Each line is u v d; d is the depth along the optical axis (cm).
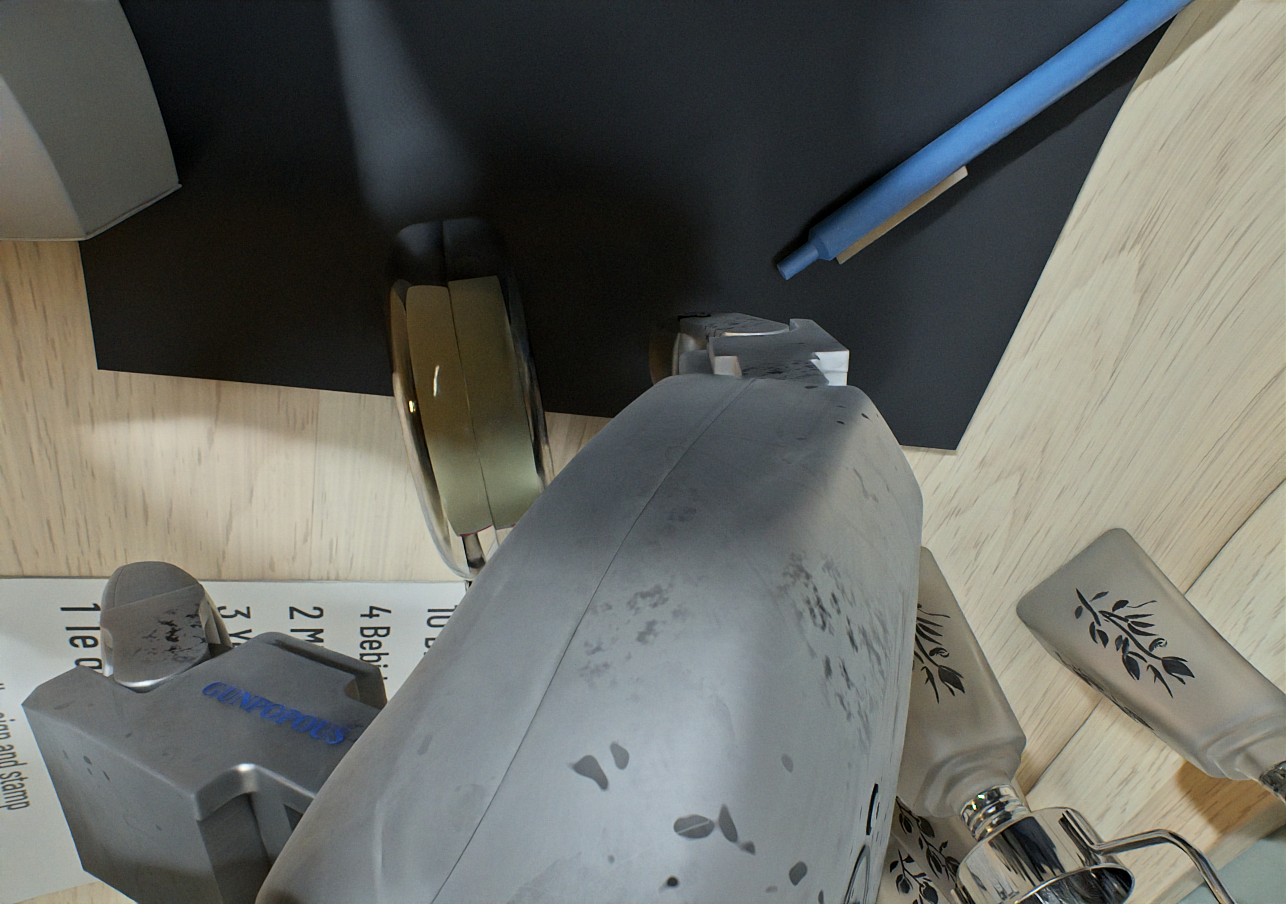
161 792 7.3
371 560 22.5
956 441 24.8
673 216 18.5
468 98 16.1
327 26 14.7
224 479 20.0
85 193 11.6
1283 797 24.2
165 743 7.6
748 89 17.3
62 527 19.6
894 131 18.6
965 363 23.2
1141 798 35.0
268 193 16.2
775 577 5.5
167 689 8.5
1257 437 29.2
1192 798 33.0
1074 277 22.9
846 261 20.3
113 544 20.2
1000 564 29.6
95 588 20.7
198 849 7.3
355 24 14.8
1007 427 25.6
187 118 15.0
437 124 16.2
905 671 8.2
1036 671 34.5
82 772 8.2
